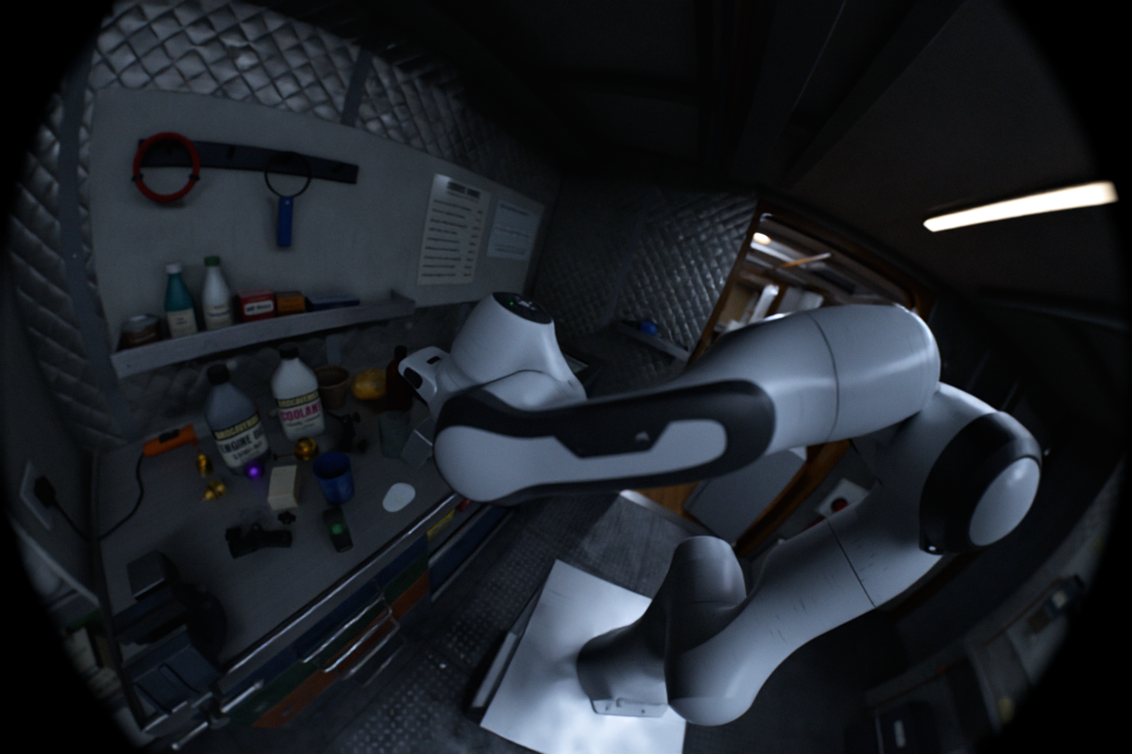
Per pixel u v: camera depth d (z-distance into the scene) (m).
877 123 0.341
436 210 0.841
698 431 0.143
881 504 0.158
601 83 0.671
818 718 0.529
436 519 0.519
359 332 0.805
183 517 0.238
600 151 1.295
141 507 0.186
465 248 1.045
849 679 0.675
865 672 0.681
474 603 0.973
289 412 0.471
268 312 0.456
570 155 1.292
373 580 0.414
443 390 0.297
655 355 1.473
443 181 0.804
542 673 0.366
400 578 0.511
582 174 1.373
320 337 0.685
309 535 0.361
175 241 0.262
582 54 0.599
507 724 0.270
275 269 0.489
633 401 0.157
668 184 1.207
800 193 0.902
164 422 0.322
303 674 0.268
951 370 0.741
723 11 0.258
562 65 0.680
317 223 0.536
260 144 0.332
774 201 1.033
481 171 0.936
